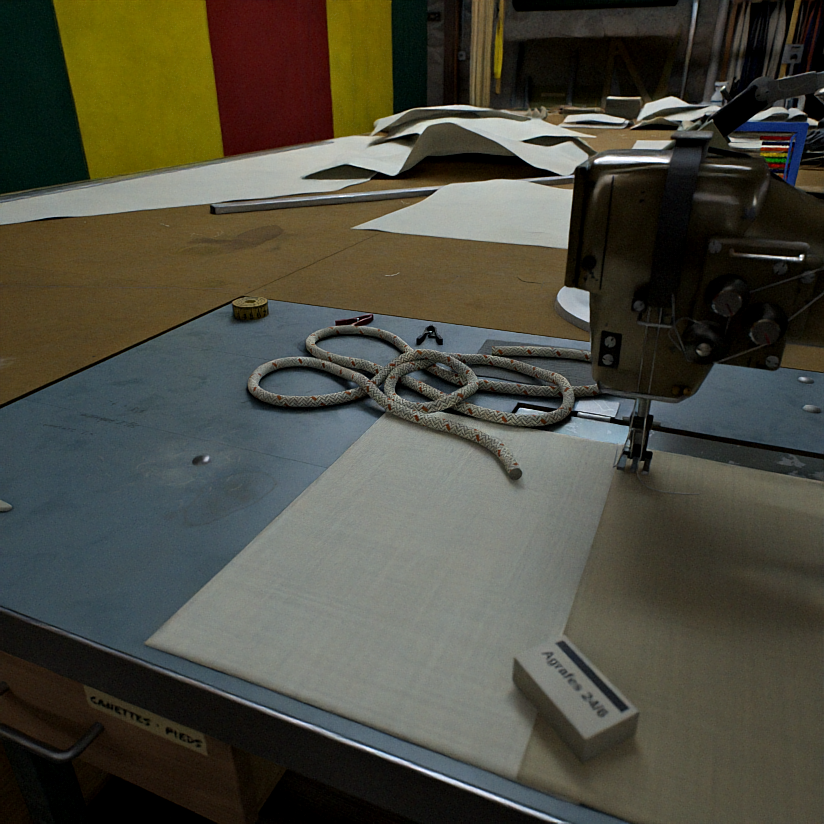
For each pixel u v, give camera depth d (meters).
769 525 0.517
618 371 0.517
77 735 0.488
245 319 0.954
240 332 0.909
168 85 3.764
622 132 3.780
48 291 1.083
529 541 0.501
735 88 6.691
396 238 1.416
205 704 0.391
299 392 0.738
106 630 0.424
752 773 0.335
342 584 0.460
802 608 0.437
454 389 0.743
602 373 0.524
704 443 0.633
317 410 0.698
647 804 0.321
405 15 6.217
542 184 2.044
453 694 0.378
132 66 3.531
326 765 0.368
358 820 1.154
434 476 0.582
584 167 0.463
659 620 0.427
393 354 0.835
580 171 0.464
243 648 0.409
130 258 1.274
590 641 0.411
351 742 0.353
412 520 0.525
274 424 0.671
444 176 2.245
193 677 0.391
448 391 0.738
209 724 0.398
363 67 5.662
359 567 0.475
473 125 2.737
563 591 0.452
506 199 1.832
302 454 0.618
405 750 0.348
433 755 0.346
